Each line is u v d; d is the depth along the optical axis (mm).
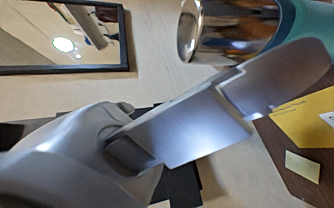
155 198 226
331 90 157
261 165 292
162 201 227
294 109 201
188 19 84
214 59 97
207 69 411
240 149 301
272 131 247
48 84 291
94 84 312
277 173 290
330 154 168
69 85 299
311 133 184
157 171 60
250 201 253
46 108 266
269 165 295
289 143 219
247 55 97
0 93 263
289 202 265
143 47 406
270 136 253
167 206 225
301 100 190
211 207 236
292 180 224
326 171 175
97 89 307
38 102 268
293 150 214
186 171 218
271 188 272
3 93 264
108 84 319
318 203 191
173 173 213
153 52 403
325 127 168
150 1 549
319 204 190
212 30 73
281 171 242
